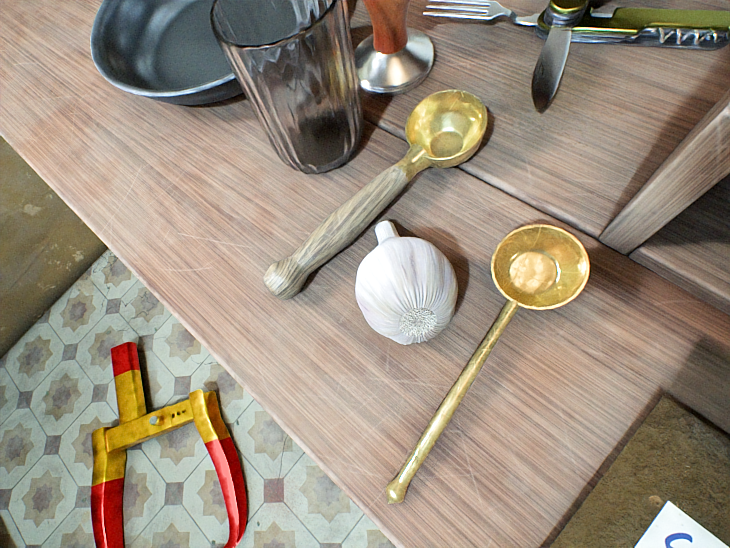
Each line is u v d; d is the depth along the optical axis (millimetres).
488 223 222
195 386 1125
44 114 353
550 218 215
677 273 183
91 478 1098
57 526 1071
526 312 200
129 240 277
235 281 245
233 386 1100
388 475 188
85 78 358
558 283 197
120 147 314
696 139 133
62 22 402
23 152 340
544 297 196
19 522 1099
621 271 197
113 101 337
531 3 272
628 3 254
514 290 203
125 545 1013
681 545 142
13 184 1045
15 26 421
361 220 219
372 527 905
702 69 226
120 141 317
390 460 190
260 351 225
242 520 960
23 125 354
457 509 177
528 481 175
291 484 976
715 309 183
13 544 1081
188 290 251
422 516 179
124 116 327
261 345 226
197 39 334
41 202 1125
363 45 277
